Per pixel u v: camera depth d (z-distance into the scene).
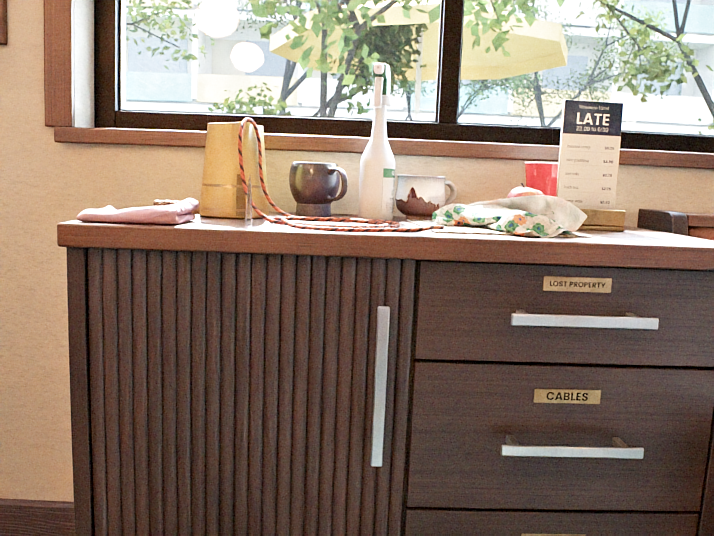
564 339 0.879
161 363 0.878
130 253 0.855
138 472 0.896
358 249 0.835
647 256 0.843
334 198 1.102
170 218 0.844
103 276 0.858
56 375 1.307
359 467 0.900
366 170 1.072
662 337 0.881
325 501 0.906
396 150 1.227
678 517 0.918
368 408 0.889
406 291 0.866
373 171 1.067
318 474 0.902
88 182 1.255
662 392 0.892
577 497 0.911
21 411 1.317
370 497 0.906
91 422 0.888
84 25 1.262
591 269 0.866
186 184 1.259
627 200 1.277
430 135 1.352
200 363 0.875
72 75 1.217
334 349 0.876
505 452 0.854
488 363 0.886
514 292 0.869
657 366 0.899
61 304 1.287
